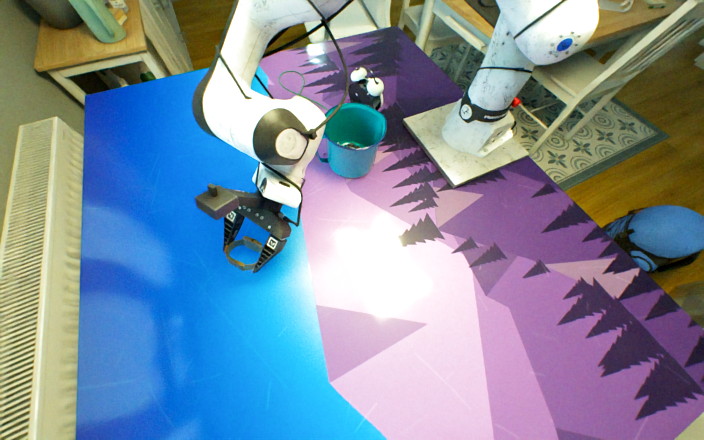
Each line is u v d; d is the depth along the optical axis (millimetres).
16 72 860
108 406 441
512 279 572
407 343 503
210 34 2344
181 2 2604
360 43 1002
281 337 501
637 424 454
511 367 489
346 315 524
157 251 575
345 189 672
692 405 470
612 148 1821
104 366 468
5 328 500
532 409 459
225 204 353
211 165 695
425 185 687
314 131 401
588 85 1326
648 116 2002
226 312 519
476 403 460
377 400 458
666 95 2137
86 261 559
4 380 483
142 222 608
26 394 475
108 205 626
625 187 1660
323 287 549
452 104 821
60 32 1019
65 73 972
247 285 546
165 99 813
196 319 511
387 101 844
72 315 581
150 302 523
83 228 595
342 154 595
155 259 566
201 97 365
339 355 489
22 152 714
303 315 521
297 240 599
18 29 949
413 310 533
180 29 2367
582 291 564
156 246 581
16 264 560
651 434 448
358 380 471
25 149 711
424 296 547
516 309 541
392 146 750
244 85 395
